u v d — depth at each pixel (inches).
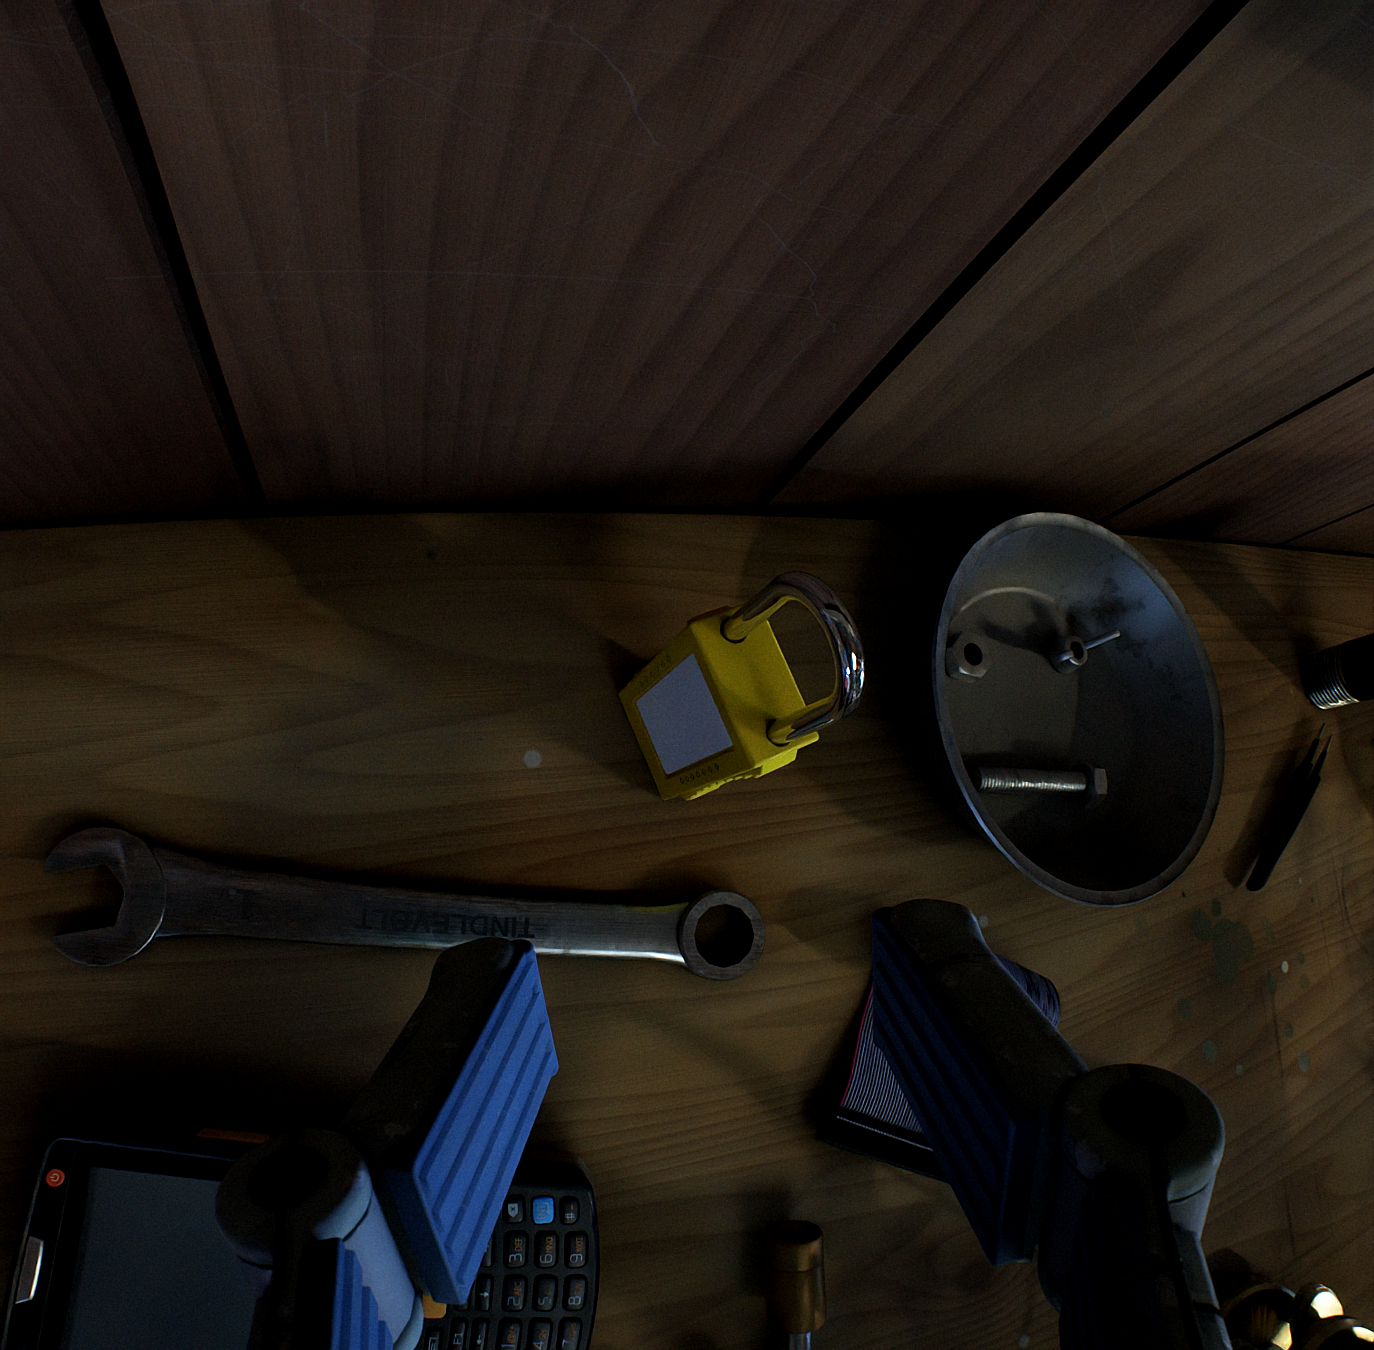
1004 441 10.27
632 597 10.71
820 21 4.18
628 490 10.63
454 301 6.46
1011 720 12.02
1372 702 15.88
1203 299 7.21
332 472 8.97
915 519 12.77
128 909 7.68
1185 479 12.02
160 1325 6.19
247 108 4.17
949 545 12.62
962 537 12.75
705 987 9.74
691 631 7.59
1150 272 6.78
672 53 4.34
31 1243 5.99
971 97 4.81
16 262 4.84
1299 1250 11.66
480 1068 3.34
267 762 8.80
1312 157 5.27
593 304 6.80
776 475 10.71
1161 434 10.32
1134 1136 2.37
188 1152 6.64
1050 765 12.07
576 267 6.28
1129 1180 2.27
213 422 7.48
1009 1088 2.78
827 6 4.07
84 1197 6.24
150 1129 6.72
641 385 8.20
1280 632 15.16
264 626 9.14
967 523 13.17
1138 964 11.89
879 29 4.25
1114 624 12.77
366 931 8.45
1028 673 12.36
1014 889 11.46
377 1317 2.39
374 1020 8.48
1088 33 4.27
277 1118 7.87
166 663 8.67
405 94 4.34
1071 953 11.52
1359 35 4.26
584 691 10.19
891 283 6.90
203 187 4.67
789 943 10.21
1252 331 7.79
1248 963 12.71
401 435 8.45
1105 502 12.76
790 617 11.37
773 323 7.38
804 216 5.96
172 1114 7.23
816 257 6.48
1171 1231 2.05
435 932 8.67
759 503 11.72
